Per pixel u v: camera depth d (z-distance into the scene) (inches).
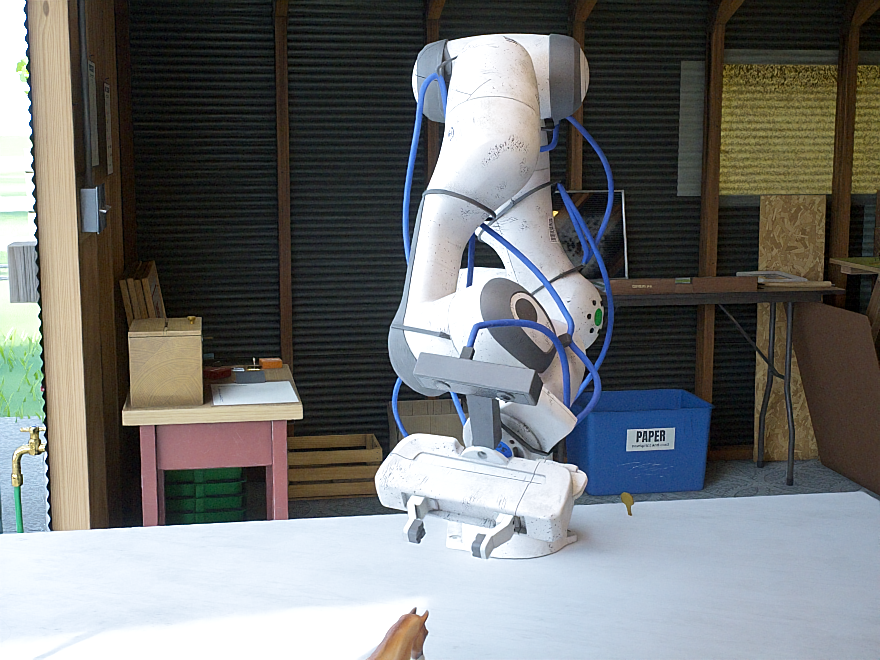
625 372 223.13
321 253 210.58
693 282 197.45
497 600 62.98
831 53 220.99
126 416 126.50
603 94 214.74
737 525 75.04
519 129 56.48
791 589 64.57
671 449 203.32
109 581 65.60
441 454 51.79
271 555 69.63
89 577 66.19
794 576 66.45
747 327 225.78
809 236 220.64
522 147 56.51
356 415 215.70
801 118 221.69
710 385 222.33
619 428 200.99
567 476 49.74
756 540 72.29
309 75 205.62
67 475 123.32
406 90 208.87
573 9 207.55
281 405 129.23
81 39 124.57
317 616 60.88
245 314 209.83
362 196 210.27
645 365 223.50
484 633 58.84
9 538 72.52
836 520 76.05
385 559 68.99
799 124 221.72
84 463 123.43
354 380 214.80
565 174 215.87
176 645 57.44
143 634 58.70
